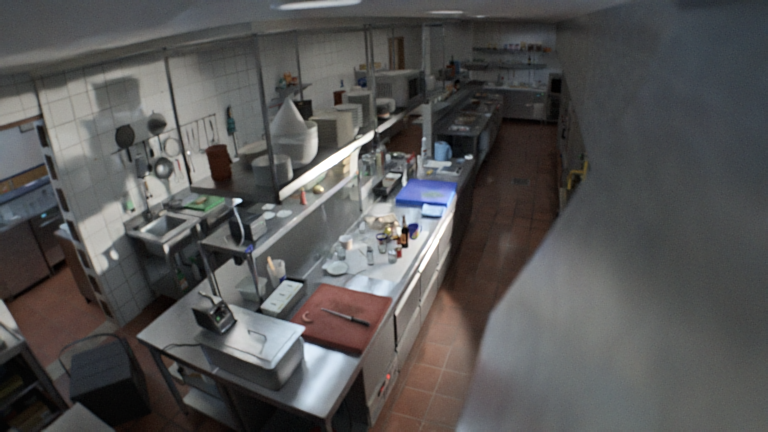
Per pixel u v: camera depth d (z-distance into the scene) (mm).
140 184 3622
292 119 2121
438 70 5725
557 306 359
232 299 2602
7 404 1958
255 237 2468
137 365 2801
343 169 3426
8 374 2164
